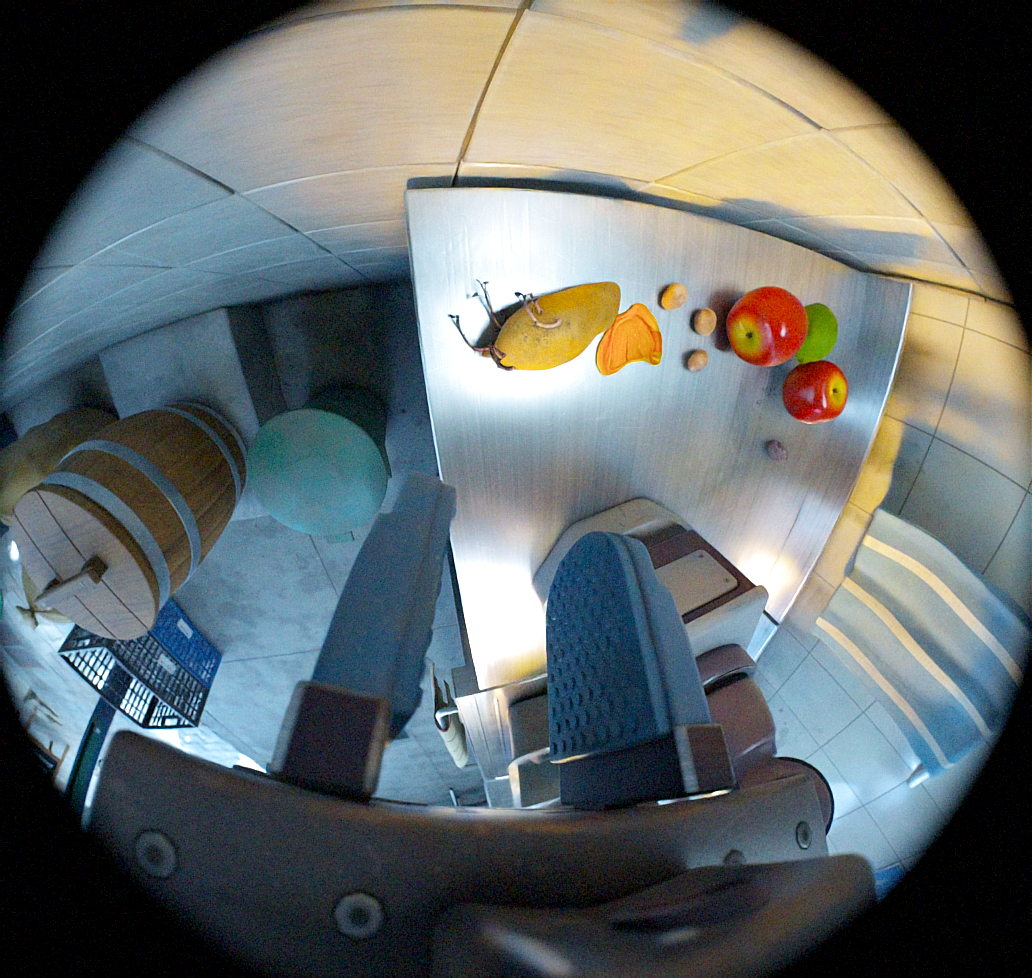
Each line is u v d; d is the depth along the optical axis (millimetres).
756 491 453
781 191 171
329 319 919
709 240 257
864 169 97
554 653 85
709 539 477
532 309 202
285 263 392
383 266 583
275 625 1445
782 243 270
